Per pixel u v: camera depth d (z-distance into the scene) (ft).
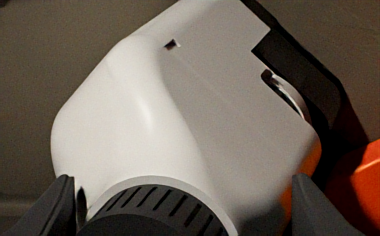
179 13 0.768
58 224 0.588
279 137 0.717
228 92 0.714
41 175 1.020
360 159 0.874
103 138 0.654
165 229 0.560
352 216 0.865
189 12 0.777
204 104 0.673
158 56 0.679
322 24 0.890
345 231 0.554
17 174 1.027
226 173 0.627
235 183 0.626
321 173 0.934
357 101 0.903
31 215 0.580
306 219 0.584
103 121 0.658
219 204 0.598
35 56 0.979
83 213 0.649
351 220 0.866
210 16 0.796
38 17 0.965
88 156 0.661
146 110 0.640
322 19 0.889
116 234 0.570
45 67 0.980
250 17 0.857
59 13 0.958
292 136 0.734
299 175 0.644
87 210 0.635
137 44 0.684
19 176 1.027
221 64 0.742
